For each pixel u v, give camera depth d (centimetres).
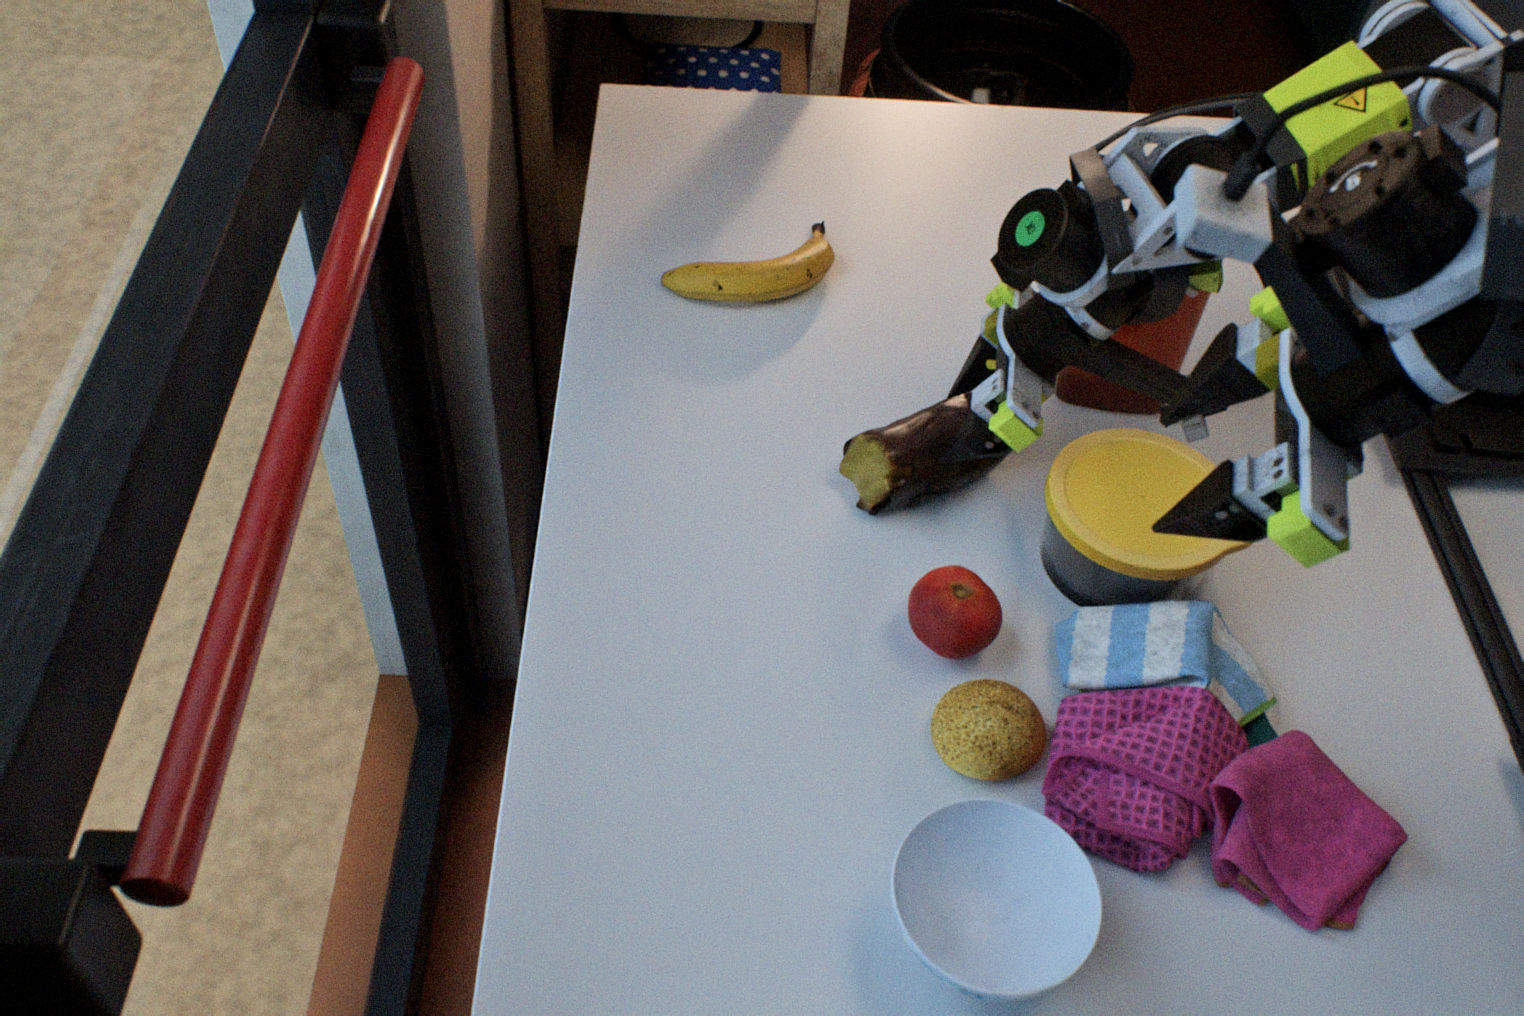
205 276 80.5
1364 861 84.2
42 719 62.0
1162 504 96.2
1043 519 104.3
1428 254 57.1
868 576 99.7
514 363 164.0
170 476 76.0
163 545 75.4
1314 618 99.6
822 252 119.1
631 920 81.5
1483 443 107.5
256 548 70.8
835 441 108.4
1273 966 82.0
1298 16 303.4
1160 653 90.7
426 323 135.3
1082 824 85.3
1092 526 94.4
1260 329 70.8
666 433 107.9
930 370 114.5
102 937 57.6
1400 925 84.2
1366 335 62.7
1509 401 109.9
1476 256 55.5
